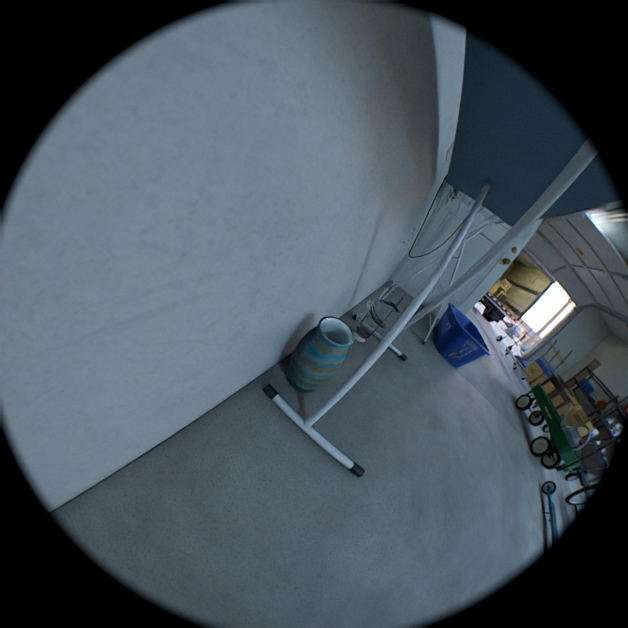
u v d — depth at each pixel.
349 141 0.139
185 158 0.064
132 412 0.144
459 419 0.625
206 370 0.244
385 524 0.249
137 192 0.056
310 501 0.273
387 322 1.041
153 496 0.157
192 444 0.277
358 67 0.062
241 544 0.158
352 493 0.308
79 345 0.064
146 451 0.212
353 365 0.661
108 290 0.073
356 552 0.186
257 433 0.361
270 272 0.220
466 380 0.927
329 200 0.201
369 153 0.175
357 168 0.186
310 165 0.137
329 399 0.393
